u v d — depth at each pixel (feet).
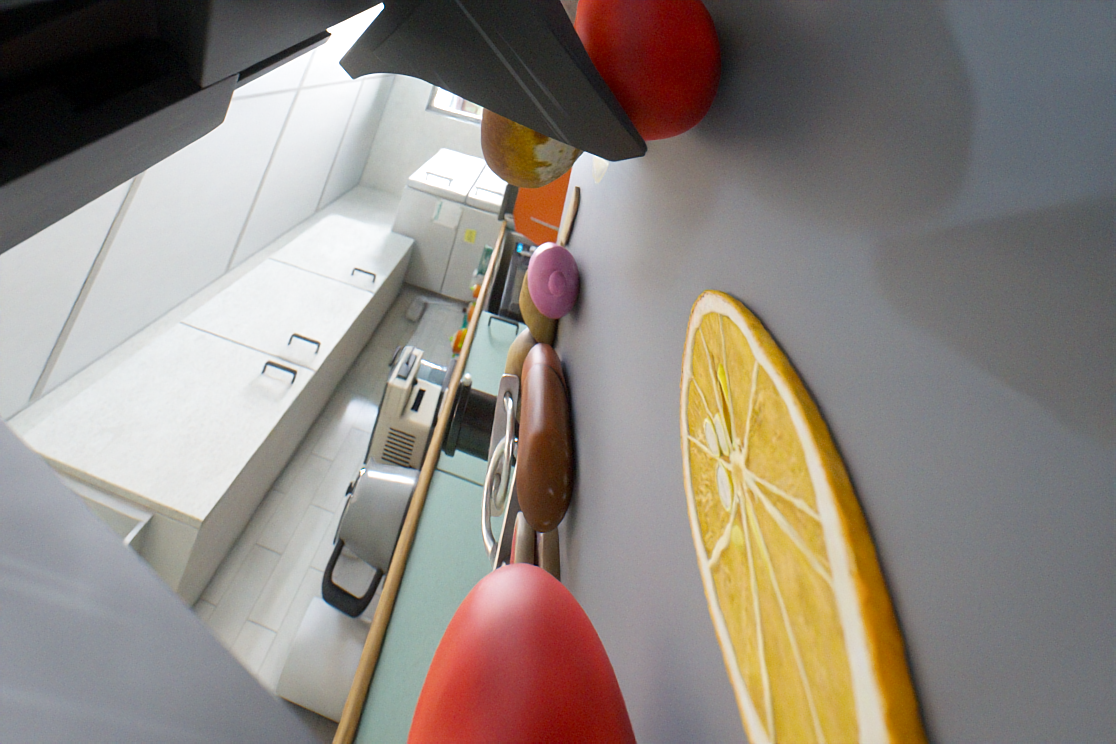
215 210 4.909
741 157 0.252
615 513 0.313
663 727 0.196
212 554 2.606
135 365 3.205
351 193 8.398
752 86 0.260
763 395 0.175
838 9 0.195
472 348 3.518
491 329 3.799
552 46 0.218
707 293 0.237
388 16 0.289
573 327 0.648
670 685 0.199
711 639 0.178
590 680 0.180
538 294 0.644
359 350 4.609
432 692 0.182
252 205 5.552
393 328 5.120
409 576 2.000
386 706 1.613
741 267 0.224
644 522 0.264
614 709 0.177
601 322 0.487
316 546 2.944
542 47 0.222
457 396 0.908
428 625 1.855
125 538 2.294
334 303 4.358
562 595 0.211
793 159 0.201
